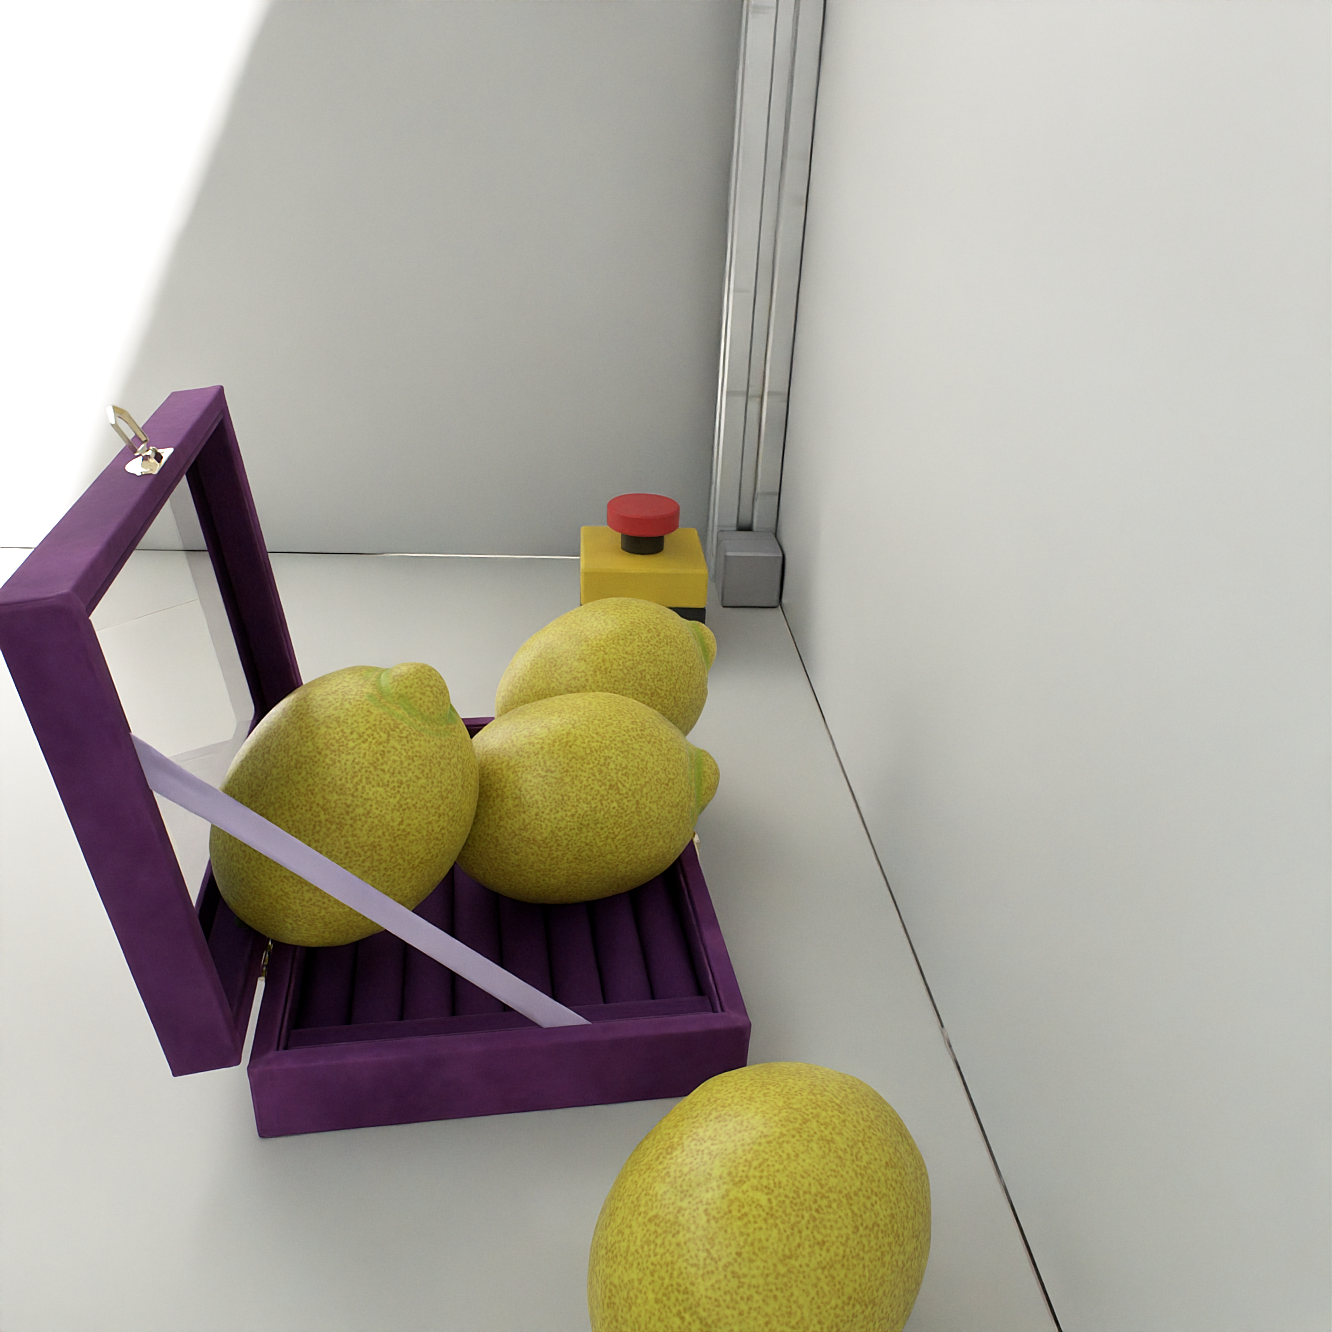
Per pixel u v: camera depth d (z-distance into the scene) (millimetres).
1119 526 271
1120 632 270
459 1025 356
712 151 663
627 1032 348
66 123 635
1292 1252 204
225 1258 306
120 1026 378
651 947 399
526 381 715
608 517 627
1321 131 199
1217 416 230
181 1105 351
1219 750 228
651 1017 355
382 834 332
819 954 425
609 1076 352
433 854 345
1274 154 212
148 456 341
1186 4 243
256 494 736
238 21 619
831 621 572
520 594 710
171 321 685
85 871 450
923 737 420
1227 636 226
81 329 684
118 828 287
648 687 444
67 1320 290
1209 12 234
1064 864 299
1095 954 281
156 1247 308
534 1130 348
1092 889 283
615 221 676
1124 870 267
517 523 756
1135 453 263
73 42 618
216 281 677
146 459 341
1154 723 254
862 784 508
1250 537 218
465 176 660
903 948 430
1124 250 270
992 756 351
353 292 685
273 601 466
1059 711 303
